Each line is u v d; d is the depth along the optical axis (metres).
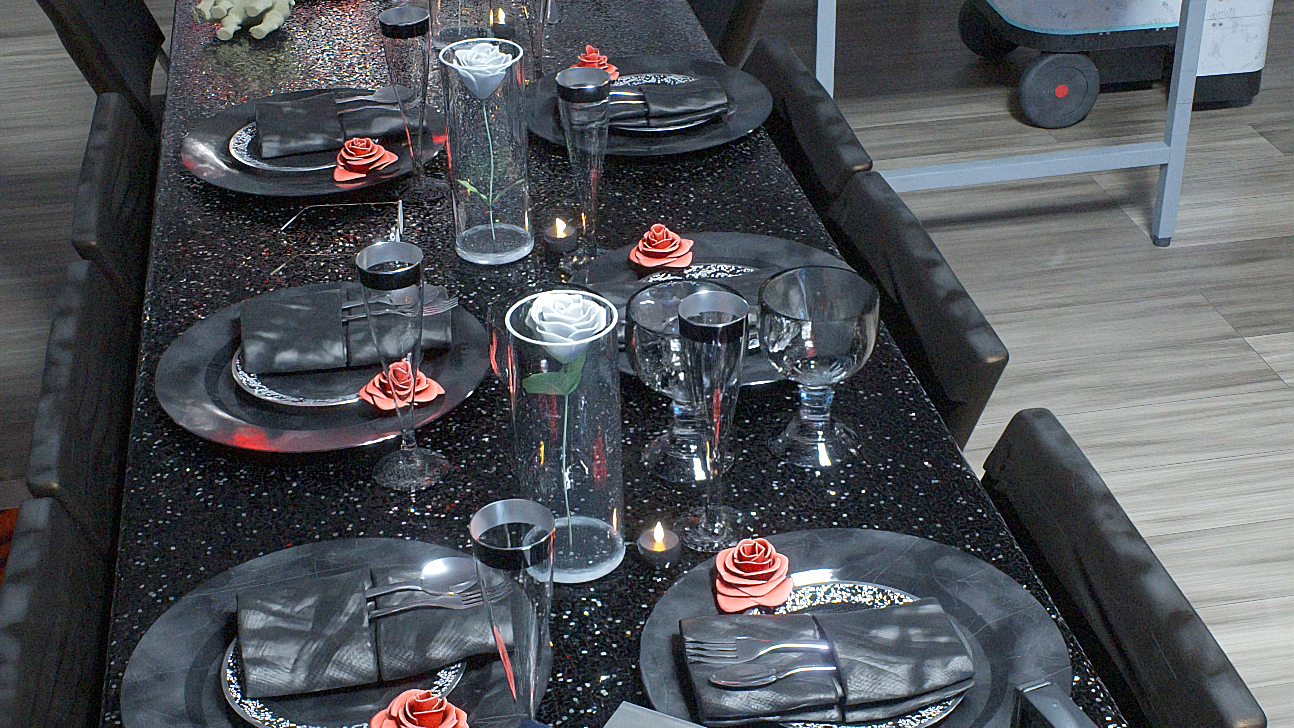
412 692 1.368
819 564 1.538
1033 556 1.617
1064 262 3.625
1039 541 1.596
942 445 1.715
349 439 1.713
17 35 4.859
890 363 1.846
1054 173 3.536
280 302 1.886
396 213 2.169
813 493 1.655
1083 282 3.552
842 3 4.932
